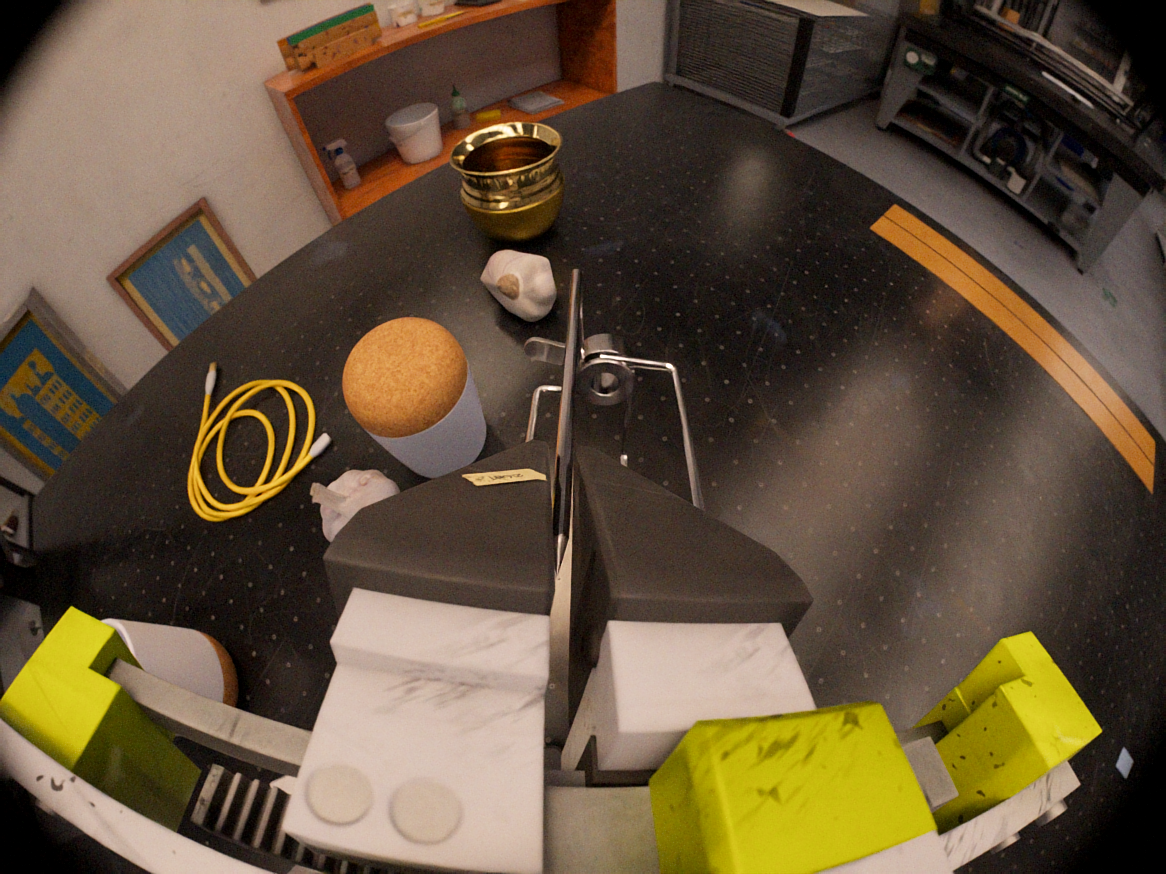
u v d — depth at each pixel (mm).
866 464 317
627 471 92
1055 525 271
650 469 327
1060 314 1511
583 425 347
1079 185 1432
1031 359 356
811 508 305
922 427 328
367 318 417
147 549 311
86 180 842
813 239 442
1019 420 323
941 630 251
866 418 336
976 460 309
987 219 1863
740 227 452
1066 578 247
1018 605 247
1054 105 1224
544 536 58
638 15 1897
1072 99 1172
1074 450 302
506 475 78
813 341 375
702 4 1980
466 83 1682
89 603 282
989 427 323
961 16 1772
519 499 69
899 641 252
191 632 239
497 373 375
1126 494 269
